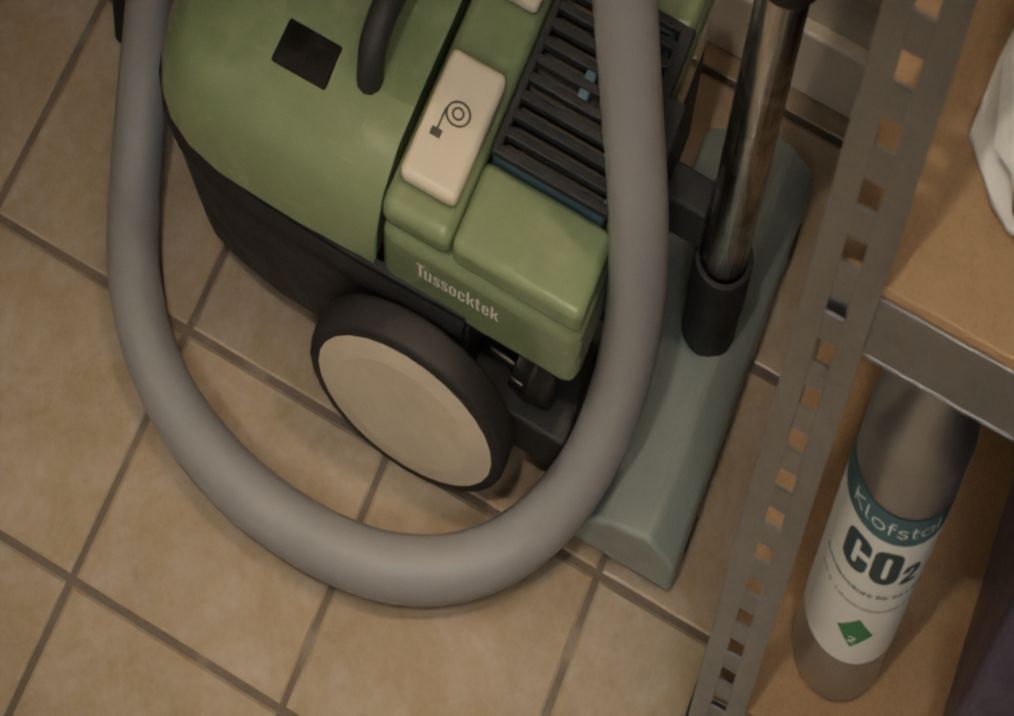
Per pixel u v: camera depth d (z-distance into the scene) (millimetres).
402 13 1347
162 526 1447
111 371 1486
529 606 1440
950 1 786
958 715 1243
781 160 1510
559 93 1328
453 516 1460
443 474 1437
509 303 1309
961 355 950
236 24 1341
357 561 1407
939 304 942
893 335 965
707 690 1329
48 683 1404
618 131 1209
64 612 1422
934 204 960
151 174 1496
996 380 950
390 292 1356
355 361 1380
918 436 1085
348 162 1319
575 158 1329
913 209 958
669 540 1413
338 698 1410
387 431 1434
